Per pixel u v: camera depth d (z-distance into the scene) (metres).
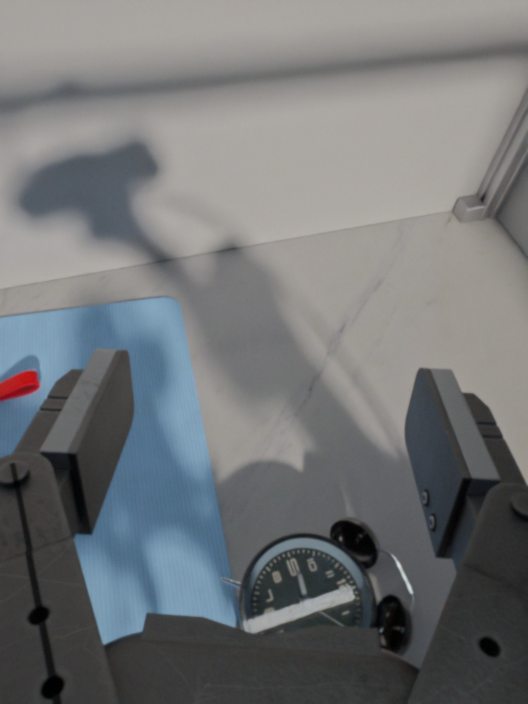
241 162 0.634
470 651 0.064
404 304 0.707
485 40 0.600
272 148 0.631
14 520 0.083
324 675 0.067
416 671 0.069
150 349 0.639
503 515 0.088
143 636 0.071
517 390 0.643
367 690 0.066
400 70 0.598
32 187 0.579
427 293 0.721
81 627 0.065
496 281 0.741
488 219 0.812
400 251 0.762
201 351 0.646
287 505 0.547
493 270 0.753
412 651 0.480
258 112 0.588
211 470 0.560
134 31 0.486
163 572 0.501
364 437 0.595
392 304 0.706
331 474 0.569
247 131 0.603
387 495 0.560
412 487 0.566
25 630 0.064
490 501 0.090
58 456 0.098
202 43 0.512
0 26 0.452
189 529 0.524
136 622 0.476
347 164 0.684
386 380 0.639
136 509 0.532
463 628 0.066
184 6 0.482
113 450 0.121
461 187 0.782
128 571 0.500
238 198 0.676
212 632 0.072
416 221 0.800
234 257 0.736
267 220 0.720
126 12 0.472
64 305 0.672
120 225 0.655
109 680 0.060
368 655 0.070
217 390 0.617
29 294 0.678
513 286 0.738
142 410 0.593
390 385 0.636
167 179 0.622
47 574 0.070
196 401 0.604
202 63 0.527
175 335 0.653
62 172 0.576
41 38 0.468
